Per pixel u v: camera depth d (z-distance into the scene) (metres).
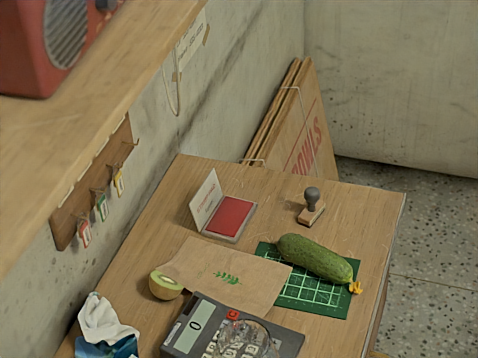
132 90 0.807
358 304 1.276
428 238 2.451
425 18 2.337
